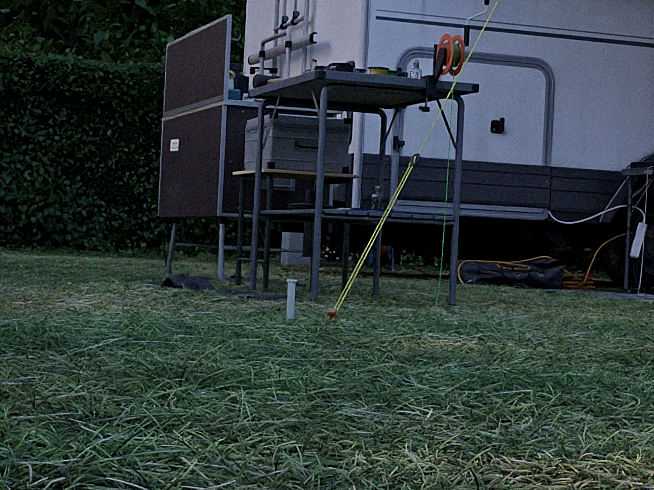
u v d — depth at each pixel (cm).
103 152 1144.1
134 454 116.2
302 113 593.4
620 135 849.0
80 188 1138.0
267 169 529.5
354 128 801.7
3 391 159.9
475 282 787.1
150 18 1480.4
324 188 597.0
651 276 863.7
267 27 965.8
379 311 374.7
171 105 668.9
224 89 583.1
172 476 113.3
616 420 161.2
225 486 113.9
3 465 110.8
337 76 452.3
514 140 826.0
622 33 848.2
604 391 187.8
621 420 170.3
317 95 512.4
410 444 137.1
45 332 246.5
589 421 162.7
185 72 646.4
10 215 1120.4
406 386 189.0
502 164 822.1
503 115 823.5
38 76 1127.0
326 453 136.0
